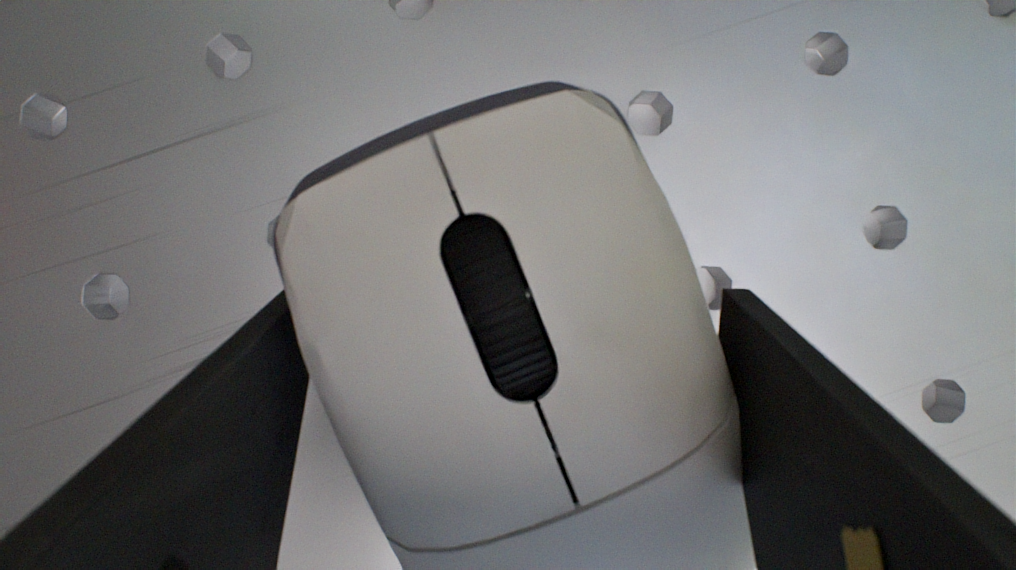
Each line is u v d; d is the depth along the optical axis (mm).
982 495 55
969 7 179
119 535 58
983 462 178
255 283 174
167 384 173
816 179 178
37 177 172
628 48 176
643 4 176
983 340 179
